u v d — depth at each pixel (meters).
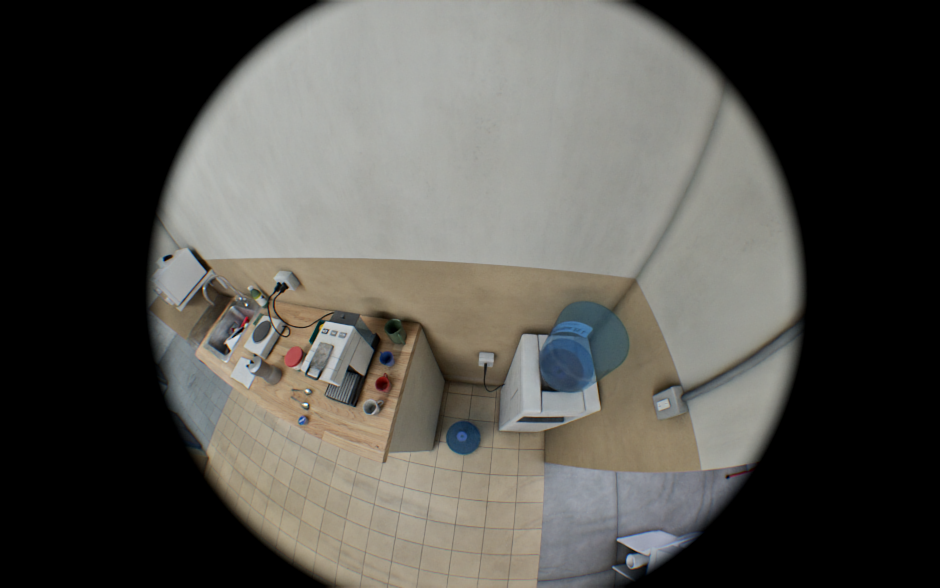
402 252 0.635
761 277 0.170
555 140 0.351
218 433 0.921
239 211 0.515
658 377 0.431
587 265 0.590
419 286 0.753
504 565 0.661
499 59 0.244
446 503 0.981
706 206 0.292
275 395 0.641
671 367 0.390
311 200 0.498
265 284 0.903
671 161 0.312
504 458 1.204
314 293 0.888
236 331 0.892
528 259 0.605
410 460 1.179
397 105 0.319
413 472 1.121
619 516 0.790
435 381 1.300
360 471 1.076
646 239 0.483
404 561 0.654
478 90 0.295
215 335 0.824
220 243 0.664
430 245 0.605
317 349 0.588
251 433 1.054
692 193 0.328
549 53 0.222
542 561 0.658
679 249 0.395
